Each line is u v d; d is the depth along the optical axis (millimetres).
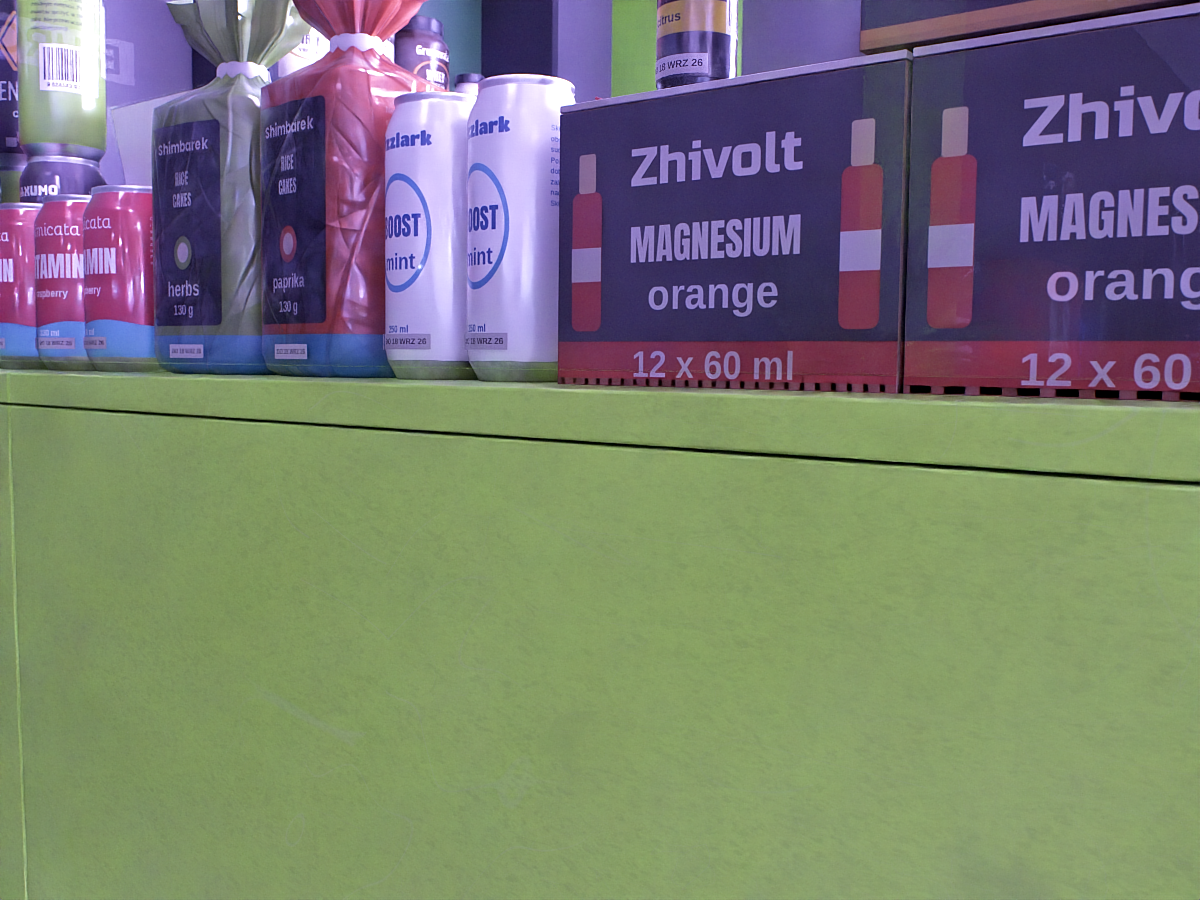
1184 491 274
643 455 373
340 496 468
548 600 402
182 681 550
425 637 442
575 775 399
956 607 311
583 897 400
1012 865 305
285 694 499
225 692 528
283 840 507
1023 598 299
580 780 397
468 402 420
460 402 423
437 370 530
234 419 521
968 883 313
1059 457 292
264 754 512
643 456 373
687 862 371
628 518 378
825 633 336
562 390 393
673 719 371
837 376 390
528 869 415
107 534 585
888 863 327
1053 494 293
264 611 505
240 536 513
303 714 492
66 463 607
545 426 398
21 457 639
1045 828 299
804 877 345
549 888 409
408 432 443
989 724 307
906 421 317
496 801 423
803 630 340
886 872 328
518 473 407
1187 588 275
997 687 305
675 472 365
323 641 481
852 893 335
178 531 544
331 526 473
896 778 324
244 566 513
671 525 368
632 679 381
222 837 536
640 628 378
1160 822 281
